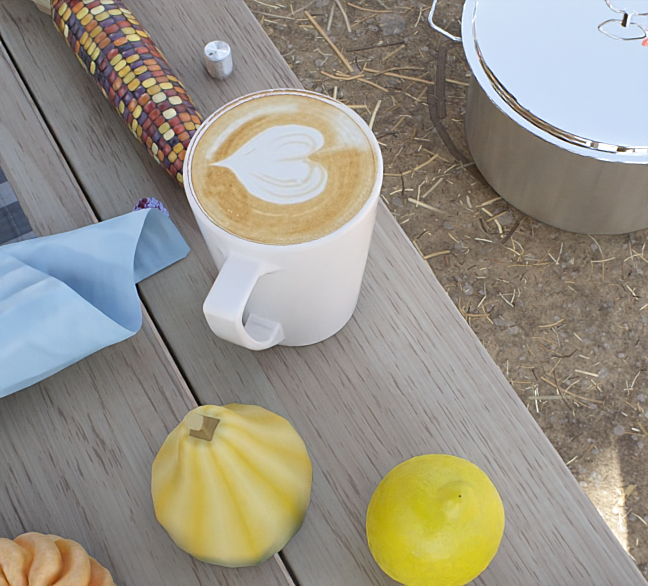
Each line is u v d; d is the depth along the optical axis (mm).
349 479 488
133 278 488
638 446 1246
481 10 1266
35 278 476
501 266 1359
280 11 1559
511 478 488
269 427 428
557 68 1214
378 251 544
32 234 547
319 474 489
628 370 1292
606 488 1222
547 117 1192
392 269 540
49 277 474
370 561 470
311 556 471
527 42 1233
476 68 1238
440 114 1472
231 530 417
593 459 1238
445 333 523
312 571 468
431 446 495
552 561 470
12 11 619
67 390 508
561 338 1311
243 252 423
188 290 533
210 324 430
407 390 508
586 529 477
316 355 517
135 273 535
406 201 1405
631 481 1226
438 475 417
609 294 1341
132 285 488
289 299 461
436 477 416
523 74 1216
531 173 1291
